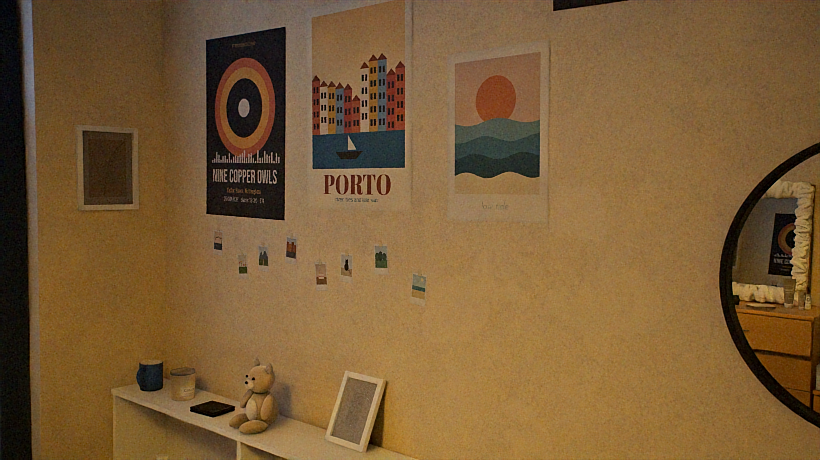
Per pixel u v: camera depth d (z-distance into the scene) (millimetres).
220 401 2569
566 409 1771
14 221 2534
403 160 2069
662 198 1601
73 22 2577
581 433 1748
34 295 2555
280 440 2191
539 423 1821
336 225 2254
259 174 2480
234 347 2608
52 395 2583
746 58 1483
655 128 1606
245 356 2569
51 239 2555
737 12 1491
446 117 1968
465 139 1929
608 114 1674
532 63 1792
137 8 2743
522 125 1817
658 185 1606
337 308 2265
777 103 1450
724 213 1521
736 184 1504
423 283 2039
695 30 1544
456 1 1933
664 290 1607
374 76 2128
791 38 1431
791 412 1456
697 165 1552
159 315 2862
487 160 1888
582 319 1735
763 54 1463
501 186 1863
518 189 1831
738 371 1516
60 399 2604
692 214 1562
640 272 1640
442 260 1995
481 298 1918
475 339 1935
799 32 1422
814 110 1410
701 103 1542
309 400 2364
